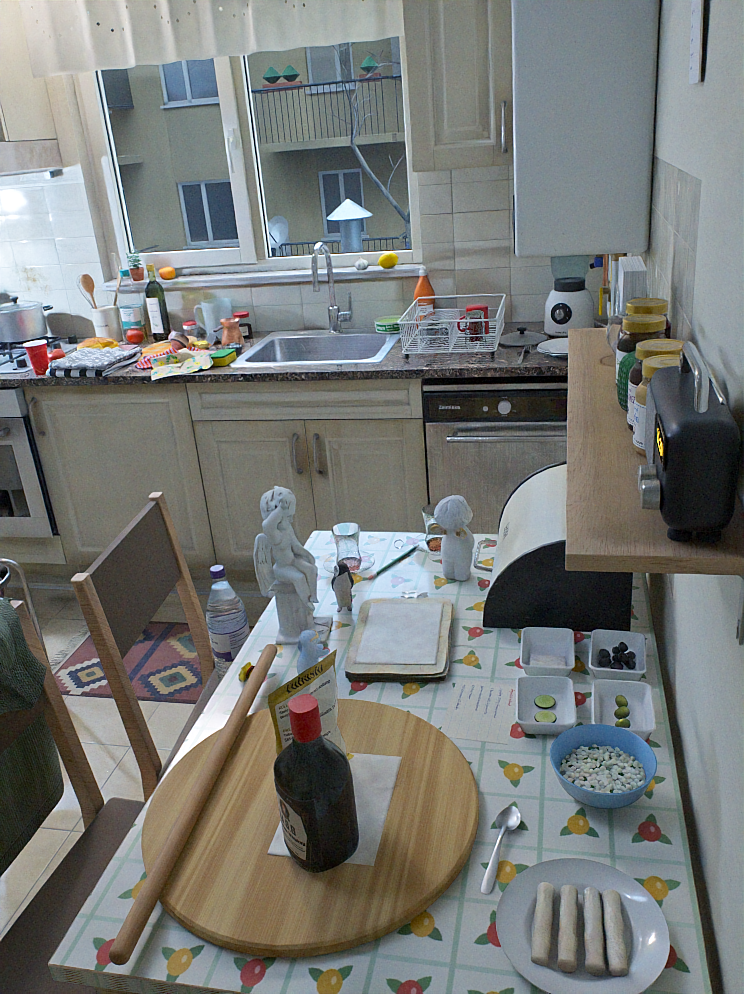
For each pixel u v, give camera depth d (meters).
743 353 0.853
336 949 0.967
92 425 3.035
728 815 0.905
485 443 2.738
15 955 1.343
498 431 2.712
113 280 3.459
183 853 1.101
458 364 2.668
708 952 1.020
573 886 1.000
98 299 3.464
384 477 2.877
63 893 1.448
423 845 1.080
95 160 3.282
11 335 3.318
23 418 3.063
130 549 1.742
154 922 1.030
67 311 3.515
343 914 0.995
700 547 0.765
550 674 1.403
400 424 2.786
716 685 0.985
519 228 1.894
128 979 0.966
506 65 2.520
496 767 1.227
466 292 3.142
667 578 1.473
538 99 1.782
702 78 1.139
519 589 1.519
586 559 0.773
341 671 1.477
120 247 3.404
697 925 0.966
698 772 1.111
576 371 1.314
